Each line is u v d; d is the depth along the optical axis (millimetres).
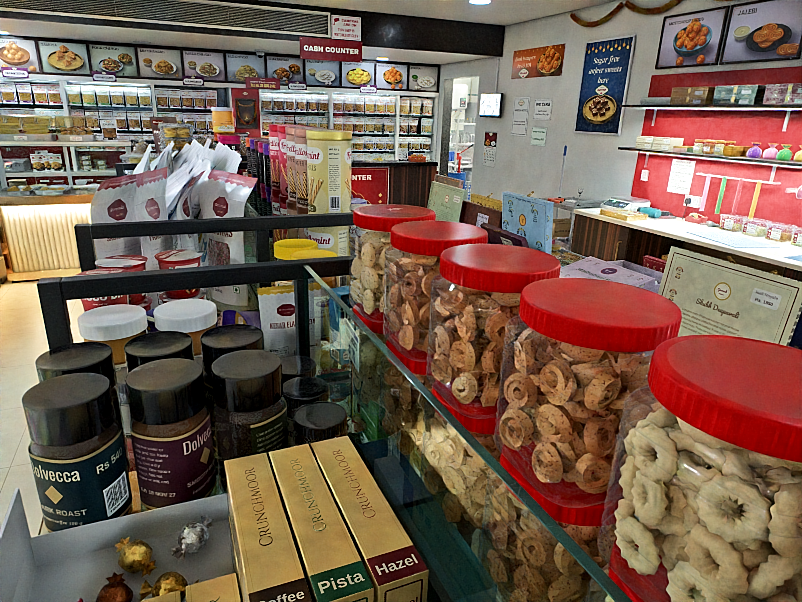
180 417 526
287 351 883
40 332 4024
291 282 1007
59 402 483
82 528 502
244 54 6777
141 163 1529
